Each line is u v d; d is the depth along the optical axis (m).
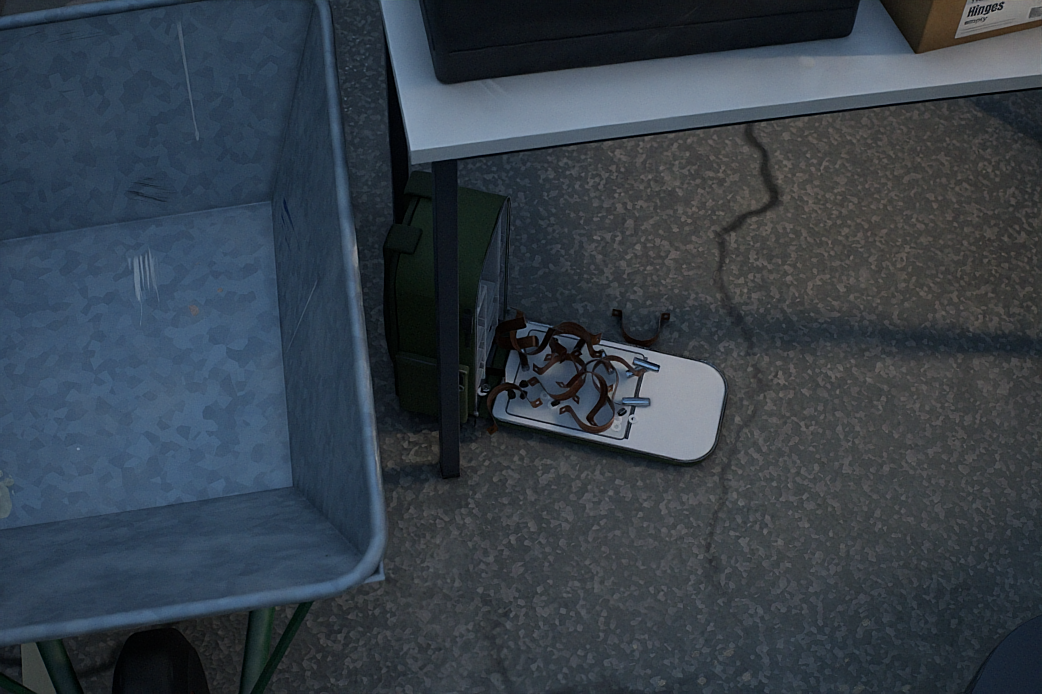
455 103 1.594
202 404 1.894
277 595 1.460
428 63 1.624
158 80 1.959
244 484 1.834
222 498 1.817
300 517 1.704
